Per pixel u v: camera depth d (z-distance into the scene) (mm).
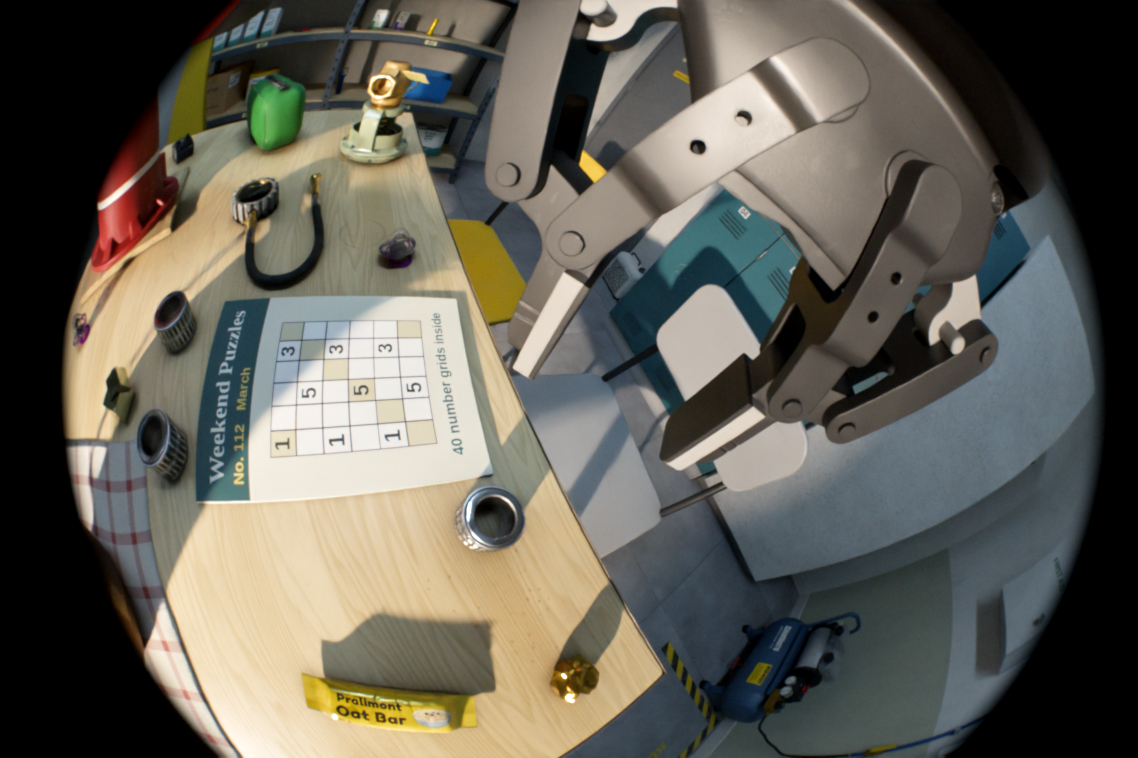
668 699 810
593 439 692
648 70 1516
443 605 185
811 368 60
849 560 1235
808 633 892
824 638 773
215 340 154
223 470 128
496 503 232
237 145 215
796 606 1371
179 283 132
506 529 224
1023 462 301
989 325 423
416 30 851
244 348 173
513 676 176
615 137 1882
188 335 131
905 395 54
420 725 108
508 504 222
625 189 51
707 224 1135
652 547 1161
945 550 763
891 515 761
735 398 80
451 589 195
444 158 1584
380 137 337
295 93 203
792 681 653
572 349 1480
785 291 975
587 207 55
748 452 548
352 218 304
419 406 251
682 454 92
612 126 1872
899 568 983
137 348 80
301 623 118
